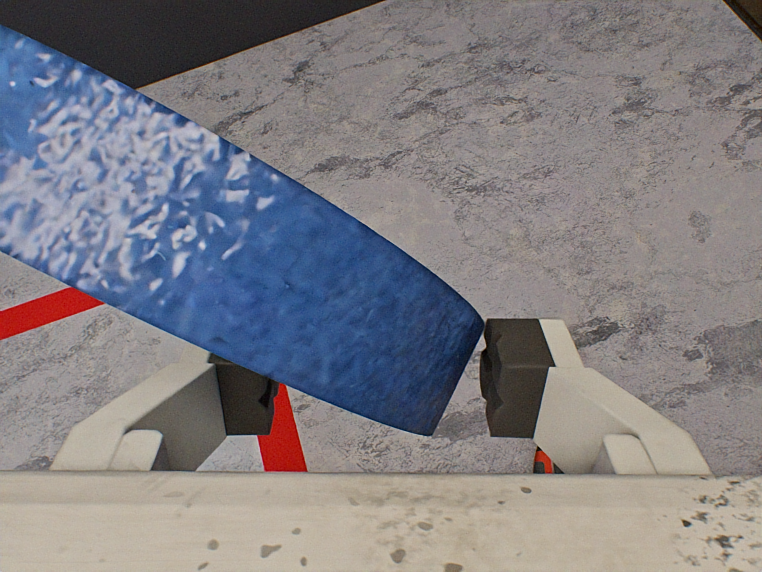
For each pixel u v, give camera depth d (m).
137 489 0.074
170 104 0.672
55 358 0.546
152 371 0.525
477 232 0.537
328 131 0.618
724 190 0.517
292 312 0.082
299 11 0.673
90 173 0.073
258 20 0.667
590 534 0.070
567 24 0.633
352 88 0.640
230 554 0.067
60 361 0.544
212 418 0.111
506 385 0.111
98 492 0.074
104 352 0.541
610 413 0.098
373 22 0.681
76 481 0.075
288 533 0.069
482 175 0.563
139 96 0.074
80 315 0.563
